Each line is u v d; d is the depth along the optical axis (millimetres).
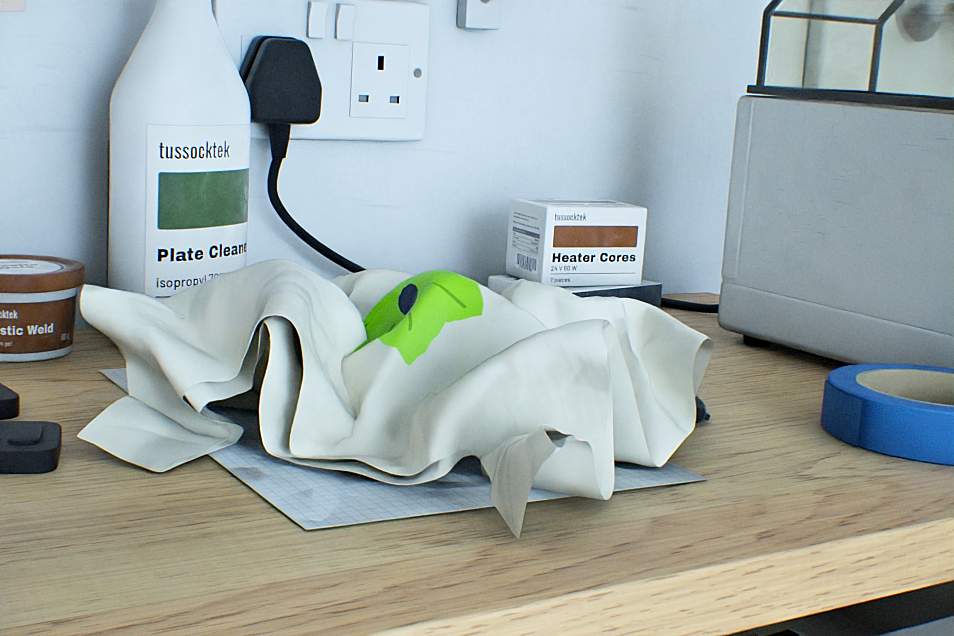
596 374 540
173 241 744
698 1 1039
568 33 980
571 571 476
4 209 791
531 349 540
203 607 428
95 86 806
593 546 502
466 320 611
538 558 486
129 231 744
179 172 739
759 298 858
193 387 566
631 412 582
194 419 603
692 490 574
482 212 969
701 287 1095
